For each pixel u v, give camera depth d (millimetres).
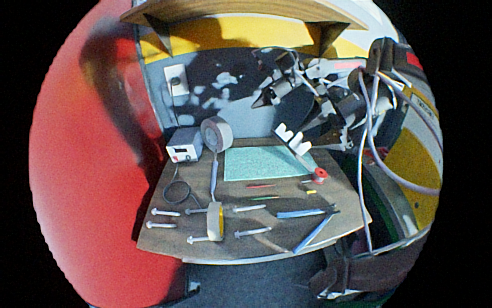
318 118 184
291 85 346
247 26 300
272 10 227
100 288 86
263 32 314
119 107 270
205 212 341
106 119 227
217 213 247
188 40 321
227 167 467
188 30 295
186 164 492
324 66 275
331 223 283
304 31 296
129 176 318
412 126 283
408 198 214
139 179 366
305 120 226
